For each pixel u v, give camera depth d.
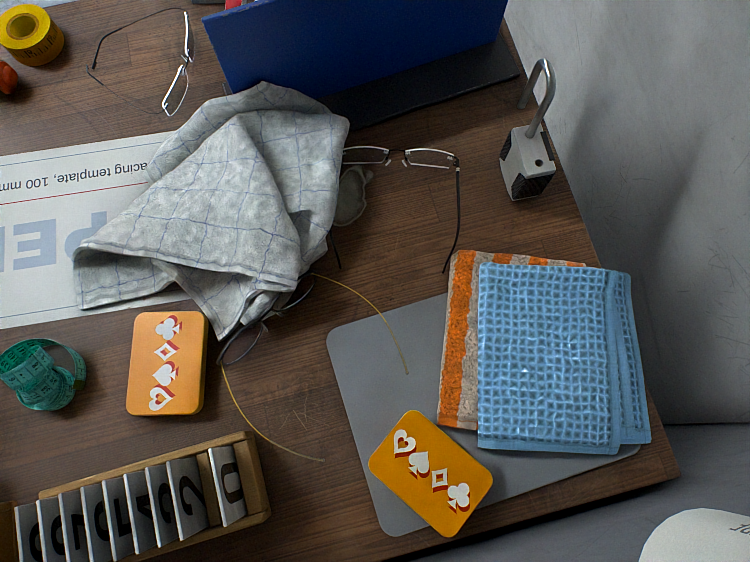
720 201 0.735
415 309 0.560
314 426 0.533
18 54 0.627
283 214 0.525
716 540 0.157
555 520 0.525
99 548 0.425
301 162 0.570
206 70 0.645
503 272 0.537
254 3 0.470
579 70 1.007
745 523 0.159
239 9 0.469
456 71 0.634
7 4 1.765
